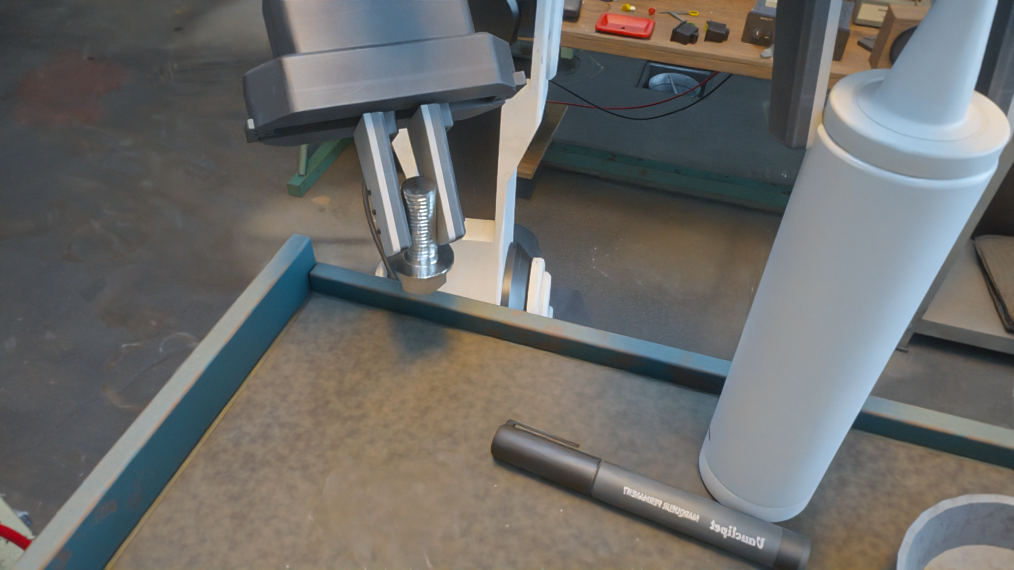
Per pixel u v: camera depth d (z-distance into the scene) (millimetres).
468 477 335
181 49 2586
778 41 225
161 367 1555
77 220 1901
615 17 1489
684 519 307
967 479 338
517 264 812
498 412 361
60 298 1697
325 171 2072
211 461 339
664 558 309
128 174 2048
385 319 405
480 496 328
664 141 2206
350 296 416
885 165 197
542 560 307
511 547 311
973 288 1618
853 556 310
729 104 2367
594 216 1942
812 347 245
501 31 721
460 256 779
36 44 2598
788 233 237
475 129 770
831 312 233
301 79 296
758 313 263
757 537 299
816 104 214
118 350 1587
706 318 1680
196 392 339
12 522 1018
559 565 306
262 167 2081
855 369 248
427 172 337
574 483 322
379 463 340
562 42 1461
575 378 377
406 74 310
